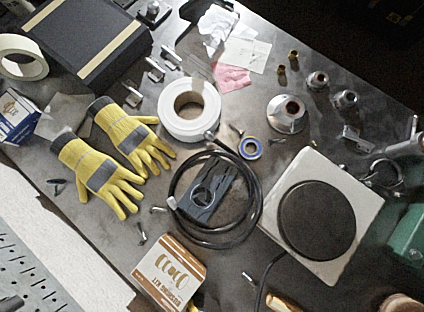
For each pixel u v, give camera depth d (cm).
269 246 42.3
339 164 45.9
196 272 36.0
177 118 43.8
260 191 40.9
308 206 38.0
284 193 39.5
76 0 52.2
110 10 51.1
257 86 51.1
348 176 40.3
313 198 38.4
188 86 45.6
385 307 37.5
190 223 42.3
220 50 53.9
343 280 40.5
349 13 155.2
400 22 134.7
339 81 50.9
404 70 151.3
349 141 47.2
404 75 150.3
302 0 169.0
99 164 44.0
